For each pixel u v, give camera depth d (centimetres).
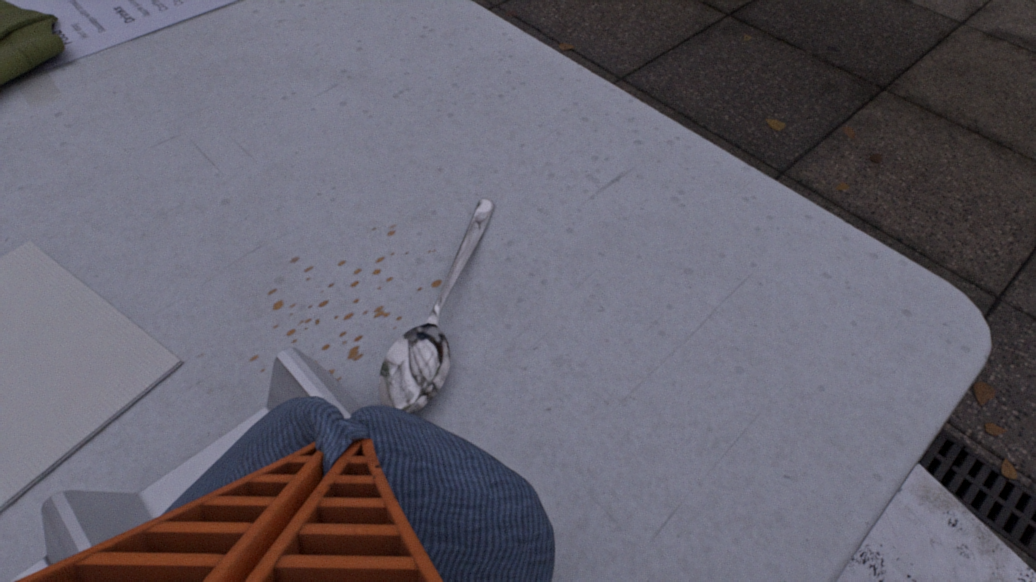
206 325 29.2
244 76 41.0
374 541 9.7
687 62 174.9
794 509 24.8
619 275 31.7
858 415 27.3
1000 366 117.0
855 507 24.9
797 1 197.0
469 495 15.9
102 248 31.9
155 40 43.2
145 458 25.3
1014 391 113.8
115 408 26.3
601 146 37.8
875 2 197.8
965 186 146.9
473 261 32.0
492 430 26.4
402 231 33.1
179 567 8.8
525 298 30.7
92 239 32.2
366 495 11.5
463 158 36.8
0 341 28.1
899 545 42.6
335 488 11.4
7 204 33.5
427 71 42.0
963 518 43.8
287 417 14.3
